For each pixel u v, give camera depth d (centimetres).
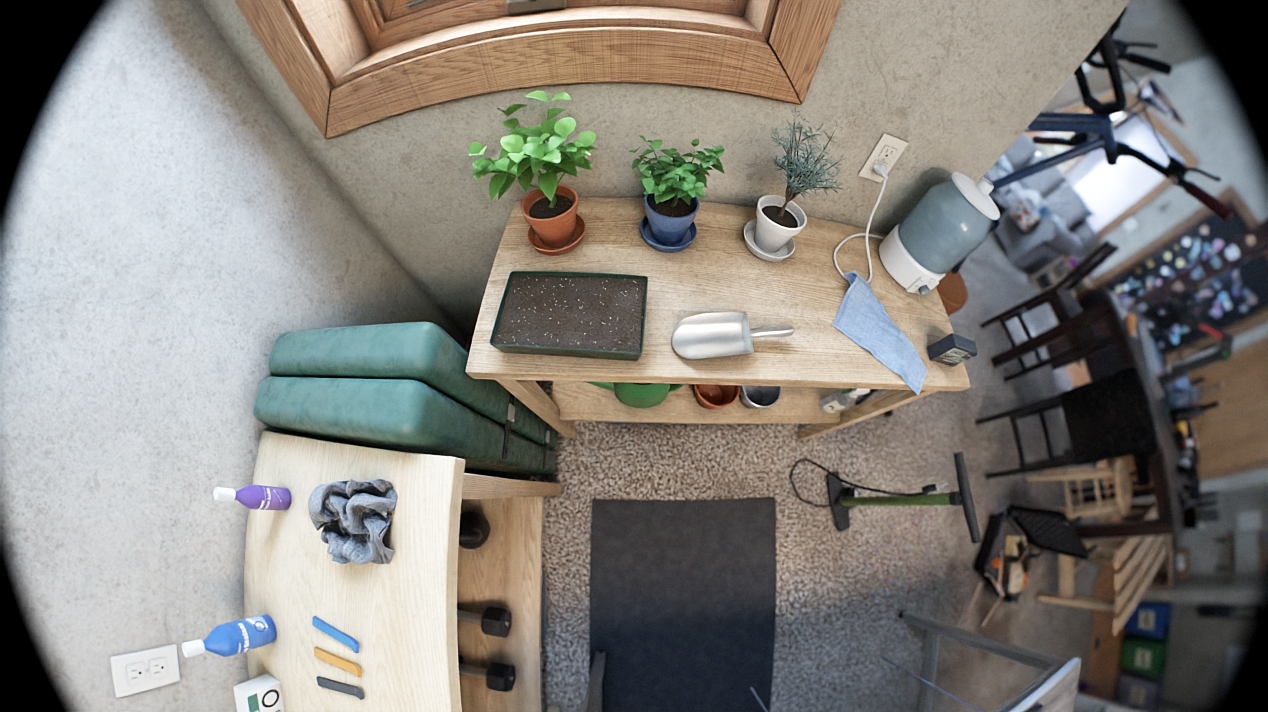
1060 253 153.8
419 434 38.6
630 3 33.8
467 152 50.4
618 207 63.1
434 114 40.9
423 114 40.4
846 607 103.7
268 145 29.3
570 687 91.7
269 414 35.2
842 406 90.7
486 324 52.4
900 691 86.8
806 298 56.9
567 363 50.4
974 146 36.9
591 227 60.7
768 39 31.0
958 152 39.7
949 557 108.9
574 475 120.8
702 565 110.2
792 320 54.9
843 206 61.5
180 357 21.6
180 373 21.7
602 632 100.2
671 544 112.8
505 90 39.5
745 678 94.0
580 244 59.0
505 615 78.3
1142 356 53.4
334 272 55.6
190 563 19.0
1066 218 140.1
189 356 23.2
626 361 50.9
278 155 32.3
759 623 102.2
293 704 22.0
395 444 41.6
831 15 24.5
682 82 38.7
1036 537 95.7
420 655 29.8
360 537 34.0
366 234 64.1
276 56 18.5
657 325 53.3
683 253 59.0
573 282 51.3
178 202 16.3
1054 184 144.5
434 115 41.1
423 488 38.0
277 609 28.0
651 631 101.0
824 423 108.8
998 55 19.5
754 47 31.8
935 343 52.1
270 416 35.3
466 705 69.9
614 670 94.8
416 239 72.1
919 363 52.2
